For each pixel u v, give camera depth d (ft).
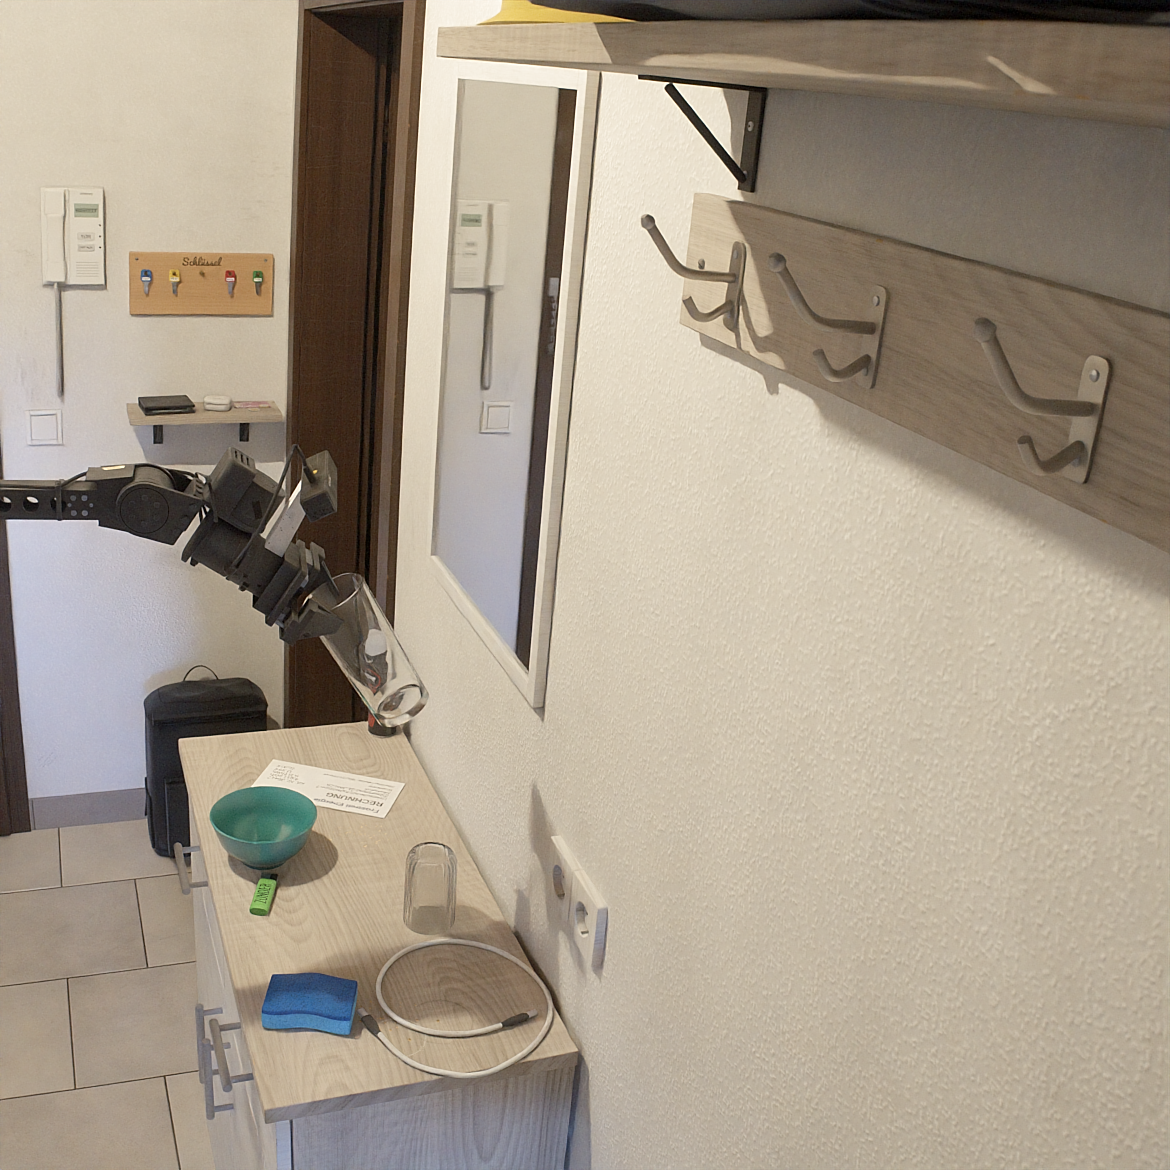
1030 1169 2.448
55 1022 8.311
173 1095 7.833
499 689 5.378
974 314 2.418
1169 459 1.998
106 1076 7.912
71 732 10.230
